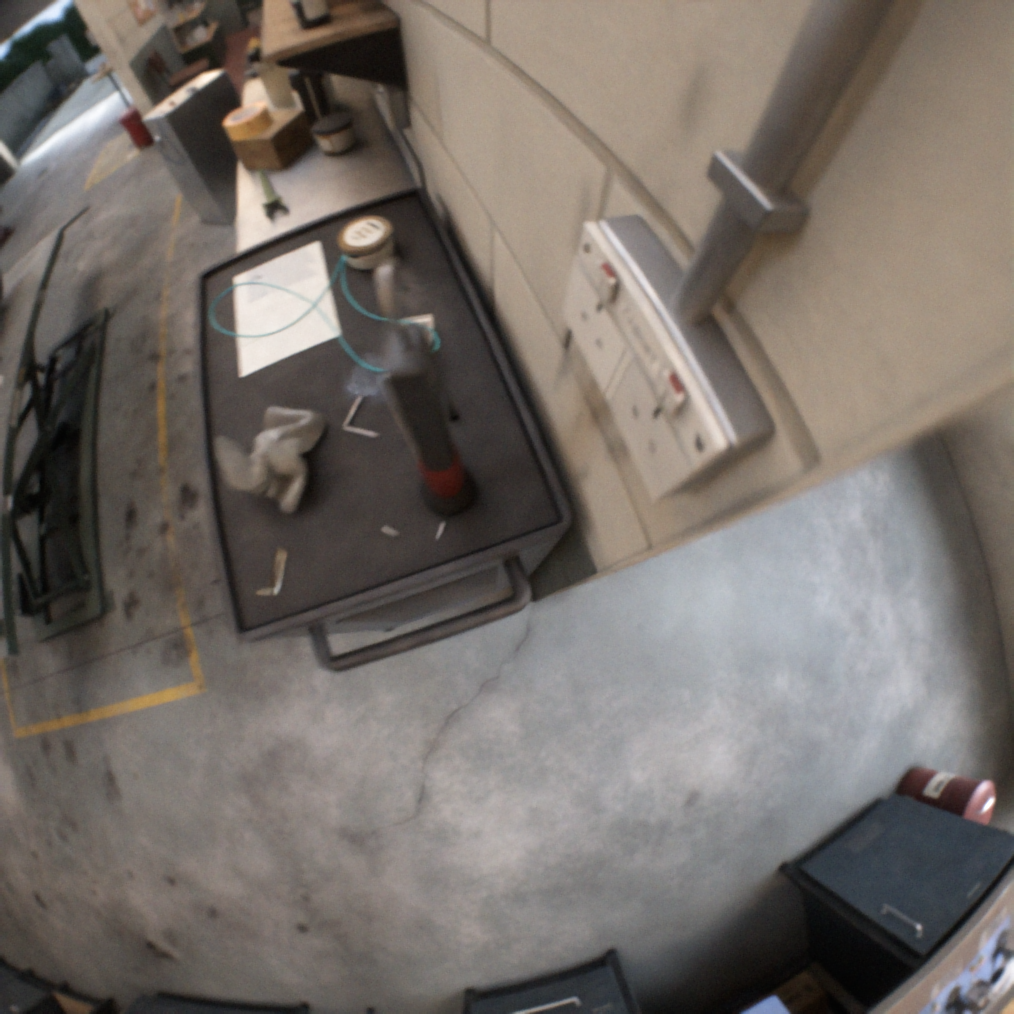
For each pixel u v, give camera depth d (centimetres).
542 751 137.1
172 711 139.8
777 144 8.6
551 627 146.1
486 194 44.1
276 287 61.4
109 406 170.5
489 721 139.7
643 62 13.1
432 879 126.7
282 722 139.8
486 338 57.9
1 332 114.8
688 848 126.5
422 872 127.3
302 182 80.5
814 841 122.6
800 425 16.4
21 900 107.0
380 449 55.0
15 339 112.4
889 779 125.6
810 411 15.2
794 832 124.6
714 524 25.5
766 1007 60.1
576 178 25.0
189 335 176.9
